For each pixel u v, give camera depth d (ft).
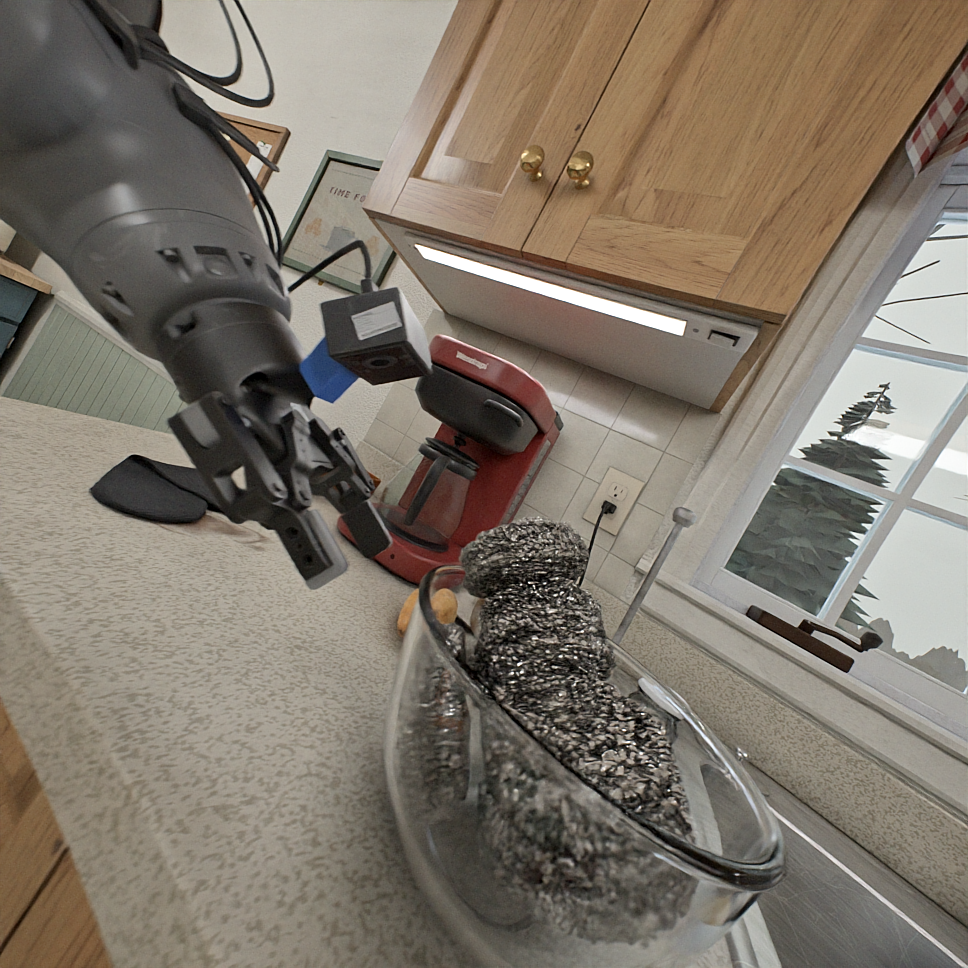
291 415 0.735
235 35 1.120
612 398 2.507
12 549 0.882
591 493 2.446
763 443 2.158
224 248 0.718
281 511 0.619
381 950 0.563
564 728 0.609
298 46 4.524
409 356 0.742
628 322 1.839
